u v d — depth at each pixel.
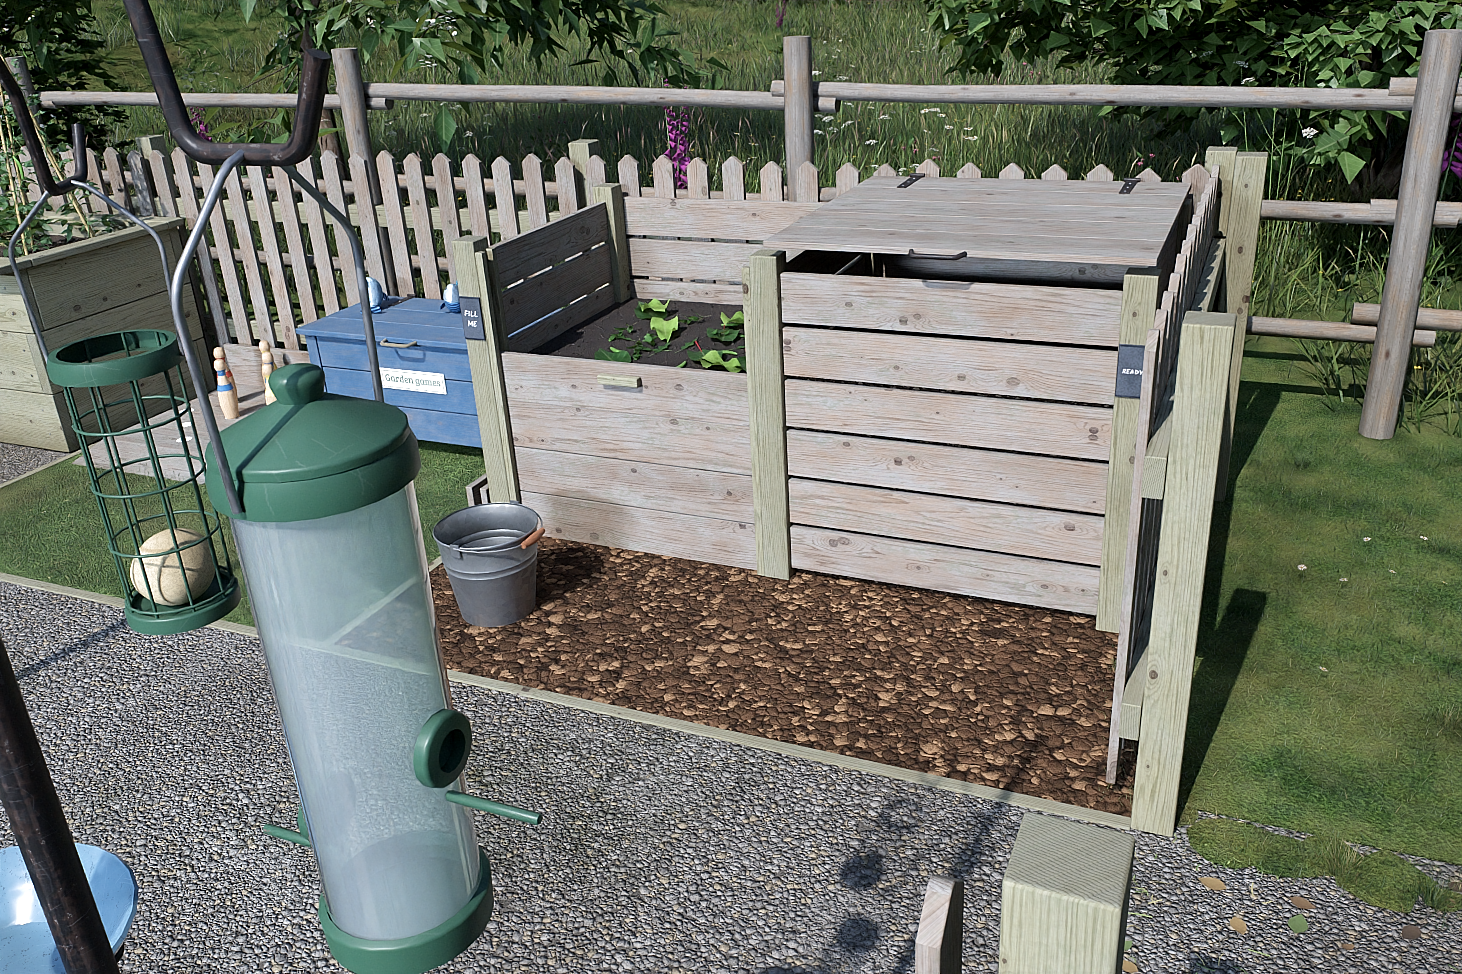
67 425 4.300
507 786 2.460
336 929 0.512
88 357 0.822
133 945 2.110
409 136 10.427
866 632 2.924
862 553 3.083
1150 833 2.234
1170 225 2.732
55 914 0.659
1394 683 2.620
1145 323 2.549
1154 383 1.976
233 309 4.789
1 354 4.253
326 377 4.133
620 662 2.859
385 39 5.618
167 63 0.405
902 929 2.051
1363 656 2.721
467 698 2.761
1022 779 2.389
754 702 2.680
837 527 3.082
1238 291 3.231
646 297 3.970
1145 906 2.069
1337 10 5.304
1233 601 2.969
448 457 4.096
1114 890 0.771
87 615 3.218
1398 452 3.722
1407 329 3.677
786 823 2.312
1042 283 3.428
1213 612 2.927
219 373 4.387
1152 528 2.431
